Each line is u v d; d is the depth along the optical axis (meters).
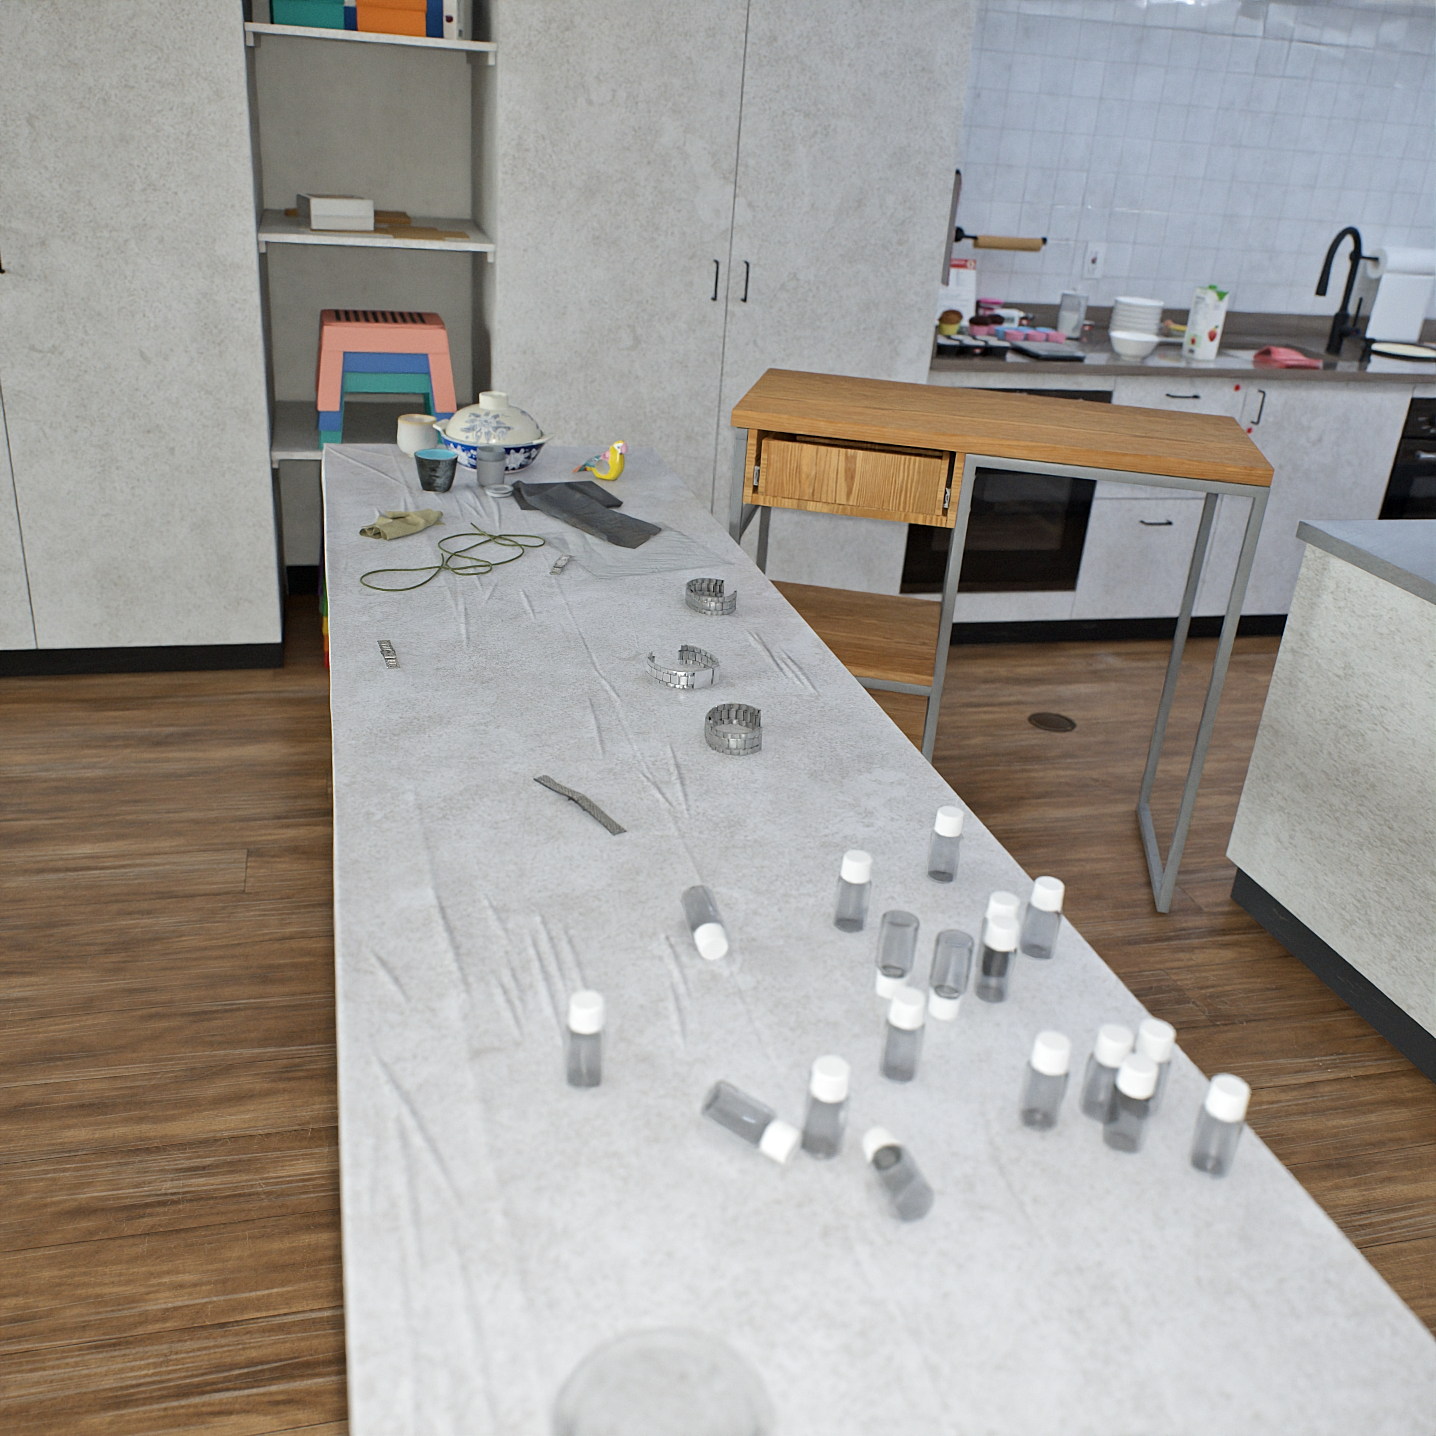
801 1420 0.918
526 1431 0.894
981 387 4.030
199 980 2.550
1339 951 2.721
